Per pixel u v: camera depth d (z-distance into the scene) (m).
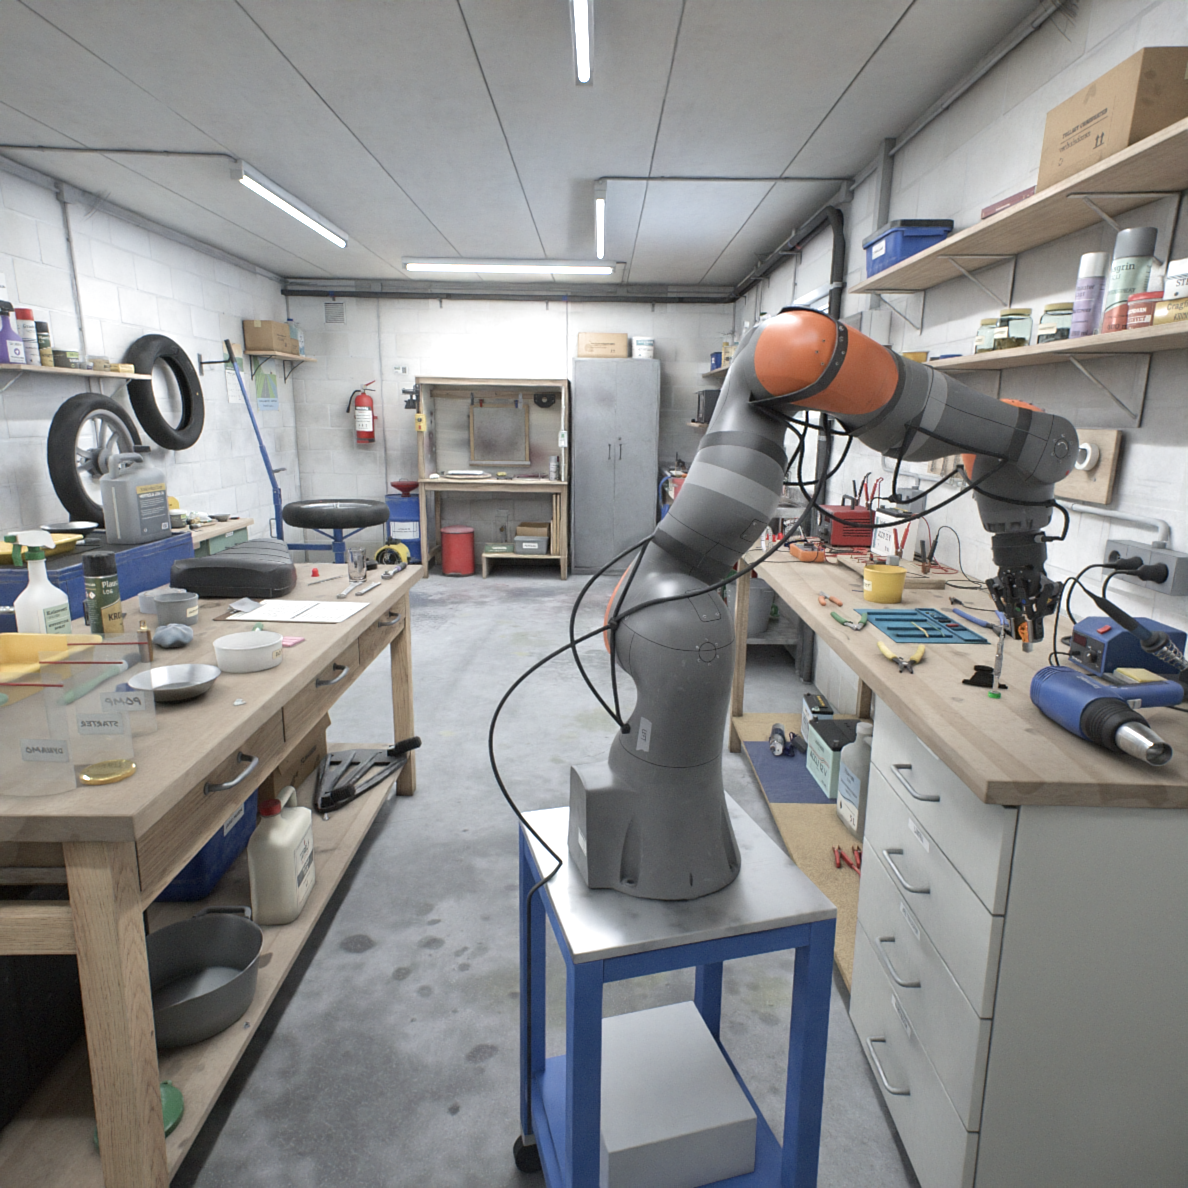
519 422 6.938
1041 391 2.116
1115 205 1.739
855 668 1.639
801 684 4.231
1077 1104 1.211
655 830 1.149
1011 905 1.141
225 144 3.422
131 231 4.668
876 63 2.541
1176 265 1.382
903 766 1.435
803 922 1.124
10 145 3.547
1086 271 1.680
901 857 1.481
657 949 1.070
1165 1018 1.179
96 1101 1.211
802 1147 1.212
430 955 2.100
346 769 2.734
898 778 1.392
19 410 3.791
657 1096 1.290
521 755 3.310
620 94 2.793
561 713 3.775
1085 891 1.136
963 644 1.731
